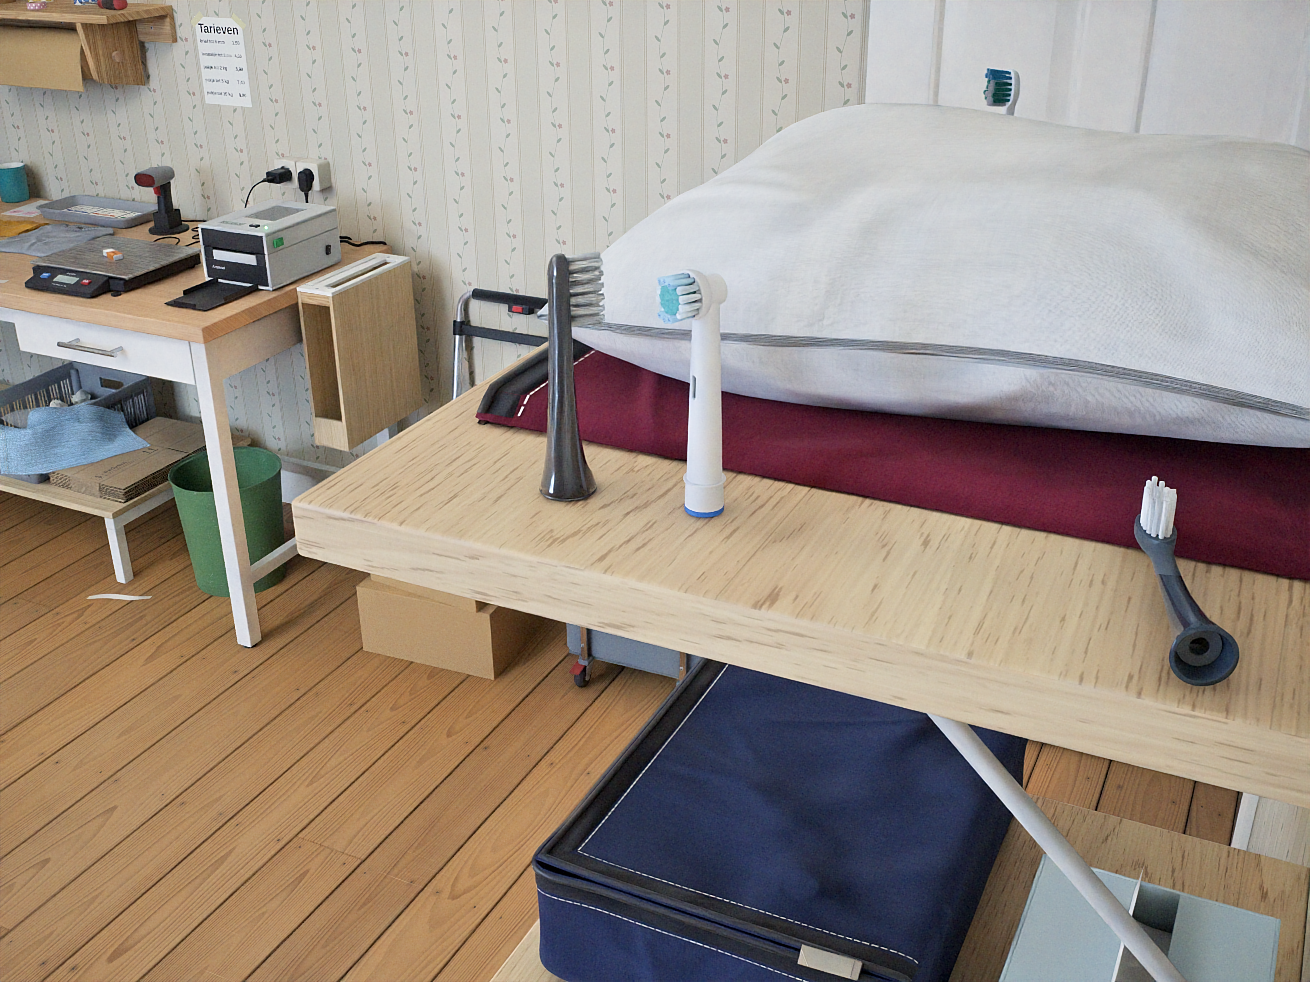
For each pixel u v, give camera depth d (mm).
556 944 737
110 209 3704
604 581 387
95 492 3499
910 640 353
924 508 421
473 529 410
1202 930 688
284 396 3784
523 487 436
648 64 2937
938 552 395
